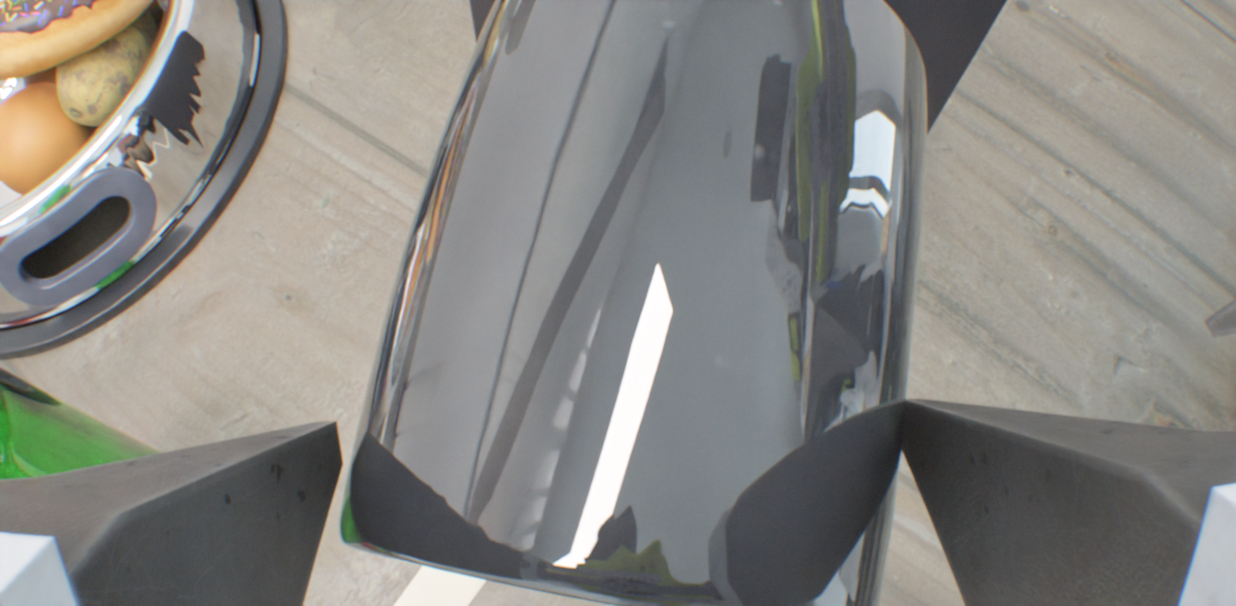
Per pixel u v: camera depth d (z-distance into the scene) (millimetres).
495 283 90
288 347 312
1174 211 345
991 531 80
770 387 84
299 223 328
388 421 95
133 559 53
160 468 71
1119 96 365
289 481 88
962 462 88
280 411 304
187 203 323
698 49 93
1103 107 362
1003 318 324
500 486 82
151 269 313
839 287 90
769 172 89
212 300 317
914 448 103
